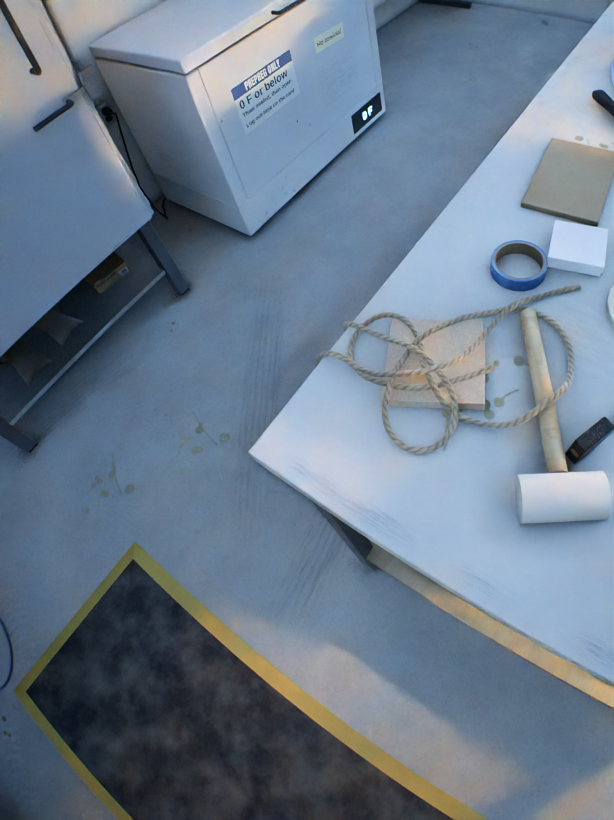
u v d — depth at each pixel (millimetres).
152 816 983
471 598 532
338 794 1006
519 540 564
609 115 1052
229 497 1525
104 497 1563
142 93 1841
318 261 2102
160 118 1903
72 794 1017
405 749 1064
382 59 3157
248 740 1098
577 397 666
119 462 1637
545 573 538
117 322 2034
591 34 1301
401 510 604
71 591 1377
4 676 1218
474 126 2569
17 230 1305
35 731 1121
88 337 1793
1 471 1656
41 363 1711
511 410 667
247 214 2129
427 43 3234
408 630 1241
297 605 1310
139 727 1126
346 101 2384
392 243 2114
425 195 2276
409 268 844
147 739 1106
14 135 1196
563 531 563
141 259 2018
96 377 1871
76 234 1472
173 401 1765
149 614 1316
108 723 1133
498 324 754
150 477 1593
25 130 1216
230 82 1769
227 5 1827
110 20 1928
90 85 1296
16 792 1009
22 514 1547
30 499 1579
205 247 2245
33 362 1718
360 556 1177
